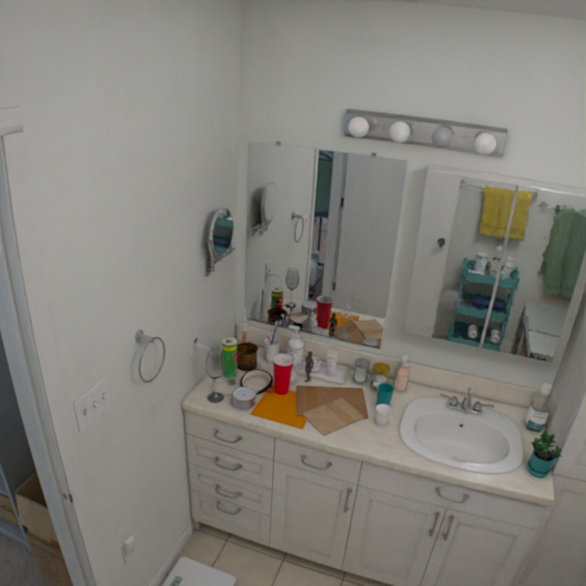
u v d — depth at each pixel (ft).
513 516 5.771
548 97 5.467
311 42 6.171
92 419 4.961
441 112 5.979
